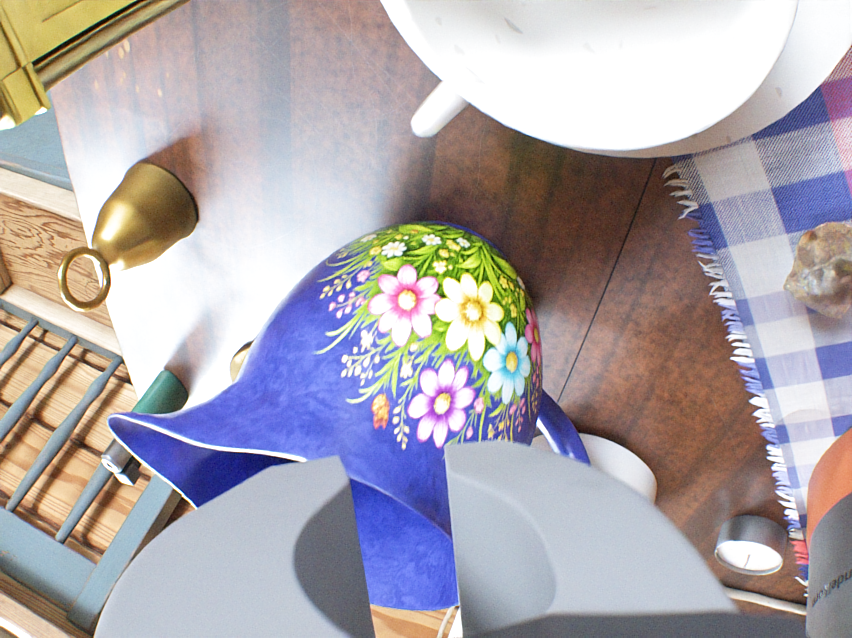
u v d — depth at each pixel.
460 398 0.188
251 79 0.236
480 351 0.196
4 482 0.906
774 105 0.161
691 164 0.201
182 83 0.247
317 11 0.208
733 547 0.315
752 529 0.304
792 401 0.253
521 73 0.153
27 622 0.626
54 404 1.013
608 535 0.076
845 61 0.157
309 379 0.184
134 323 0.386
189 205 0.291
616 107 0.146
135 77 0.252
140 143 0.278
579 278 0.252
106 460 0.363
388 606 0.224
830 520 0.235
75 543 0.864
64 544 0.859
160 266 0.337
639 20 0.157
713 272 0.226
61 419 0.996
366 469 0.164
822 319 0.221
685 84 0.139
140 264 0.284
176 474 0.202
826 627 0.207
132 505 0.919
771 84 0.158
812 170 0.185
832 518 0.234
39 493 0.905
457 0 0.148
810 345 0.231
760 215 0.204
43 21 0.112
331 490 0.105
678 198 0.213
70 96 0.271
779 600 0.362
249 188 0.277
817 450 0.266
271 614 0.067
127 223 0.269
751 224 0.207
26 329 1.054
